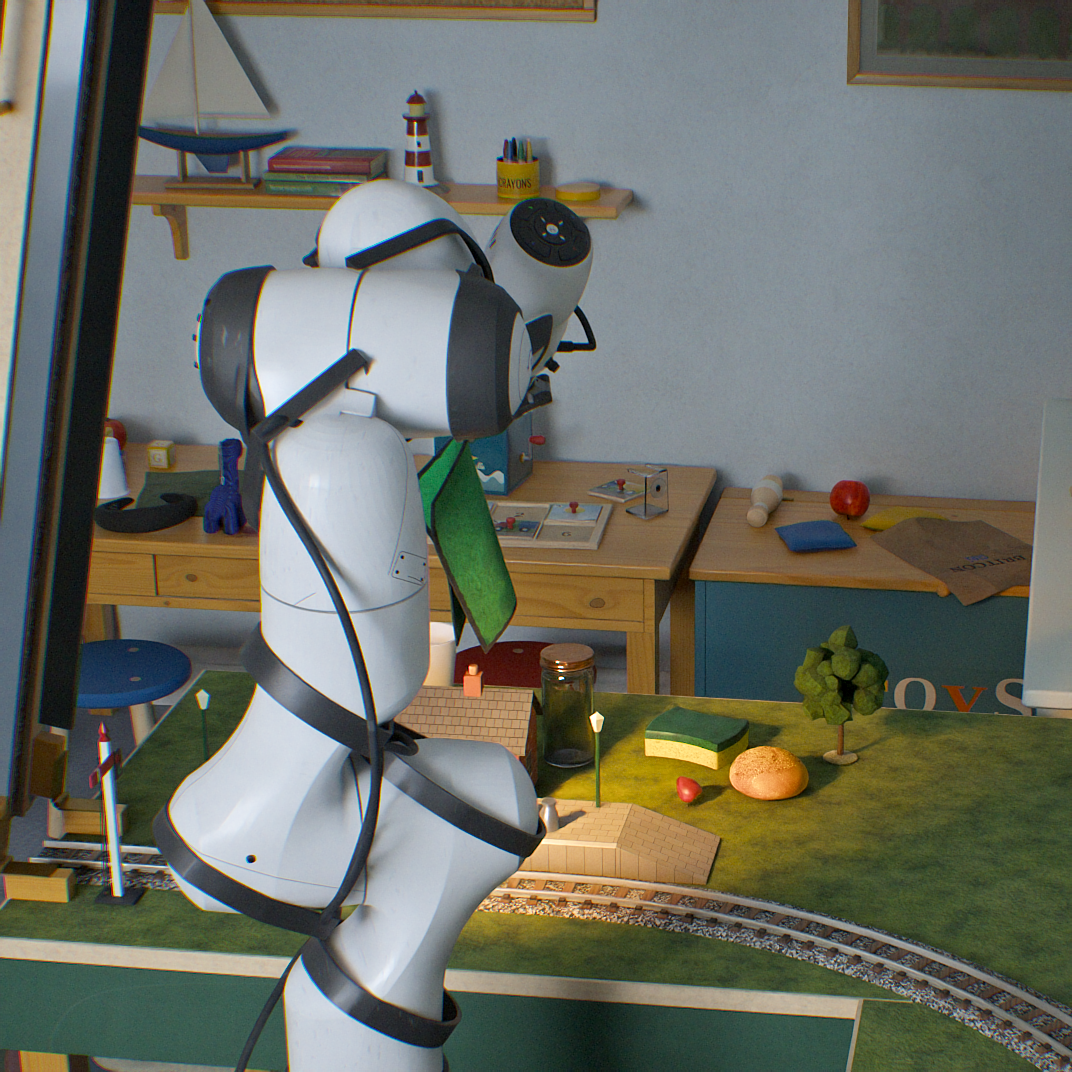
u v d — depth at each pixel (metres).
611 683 4.742
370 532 1.636
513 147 4.324
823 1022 2.110
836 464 4.541
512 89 4.360
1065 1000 2.097
